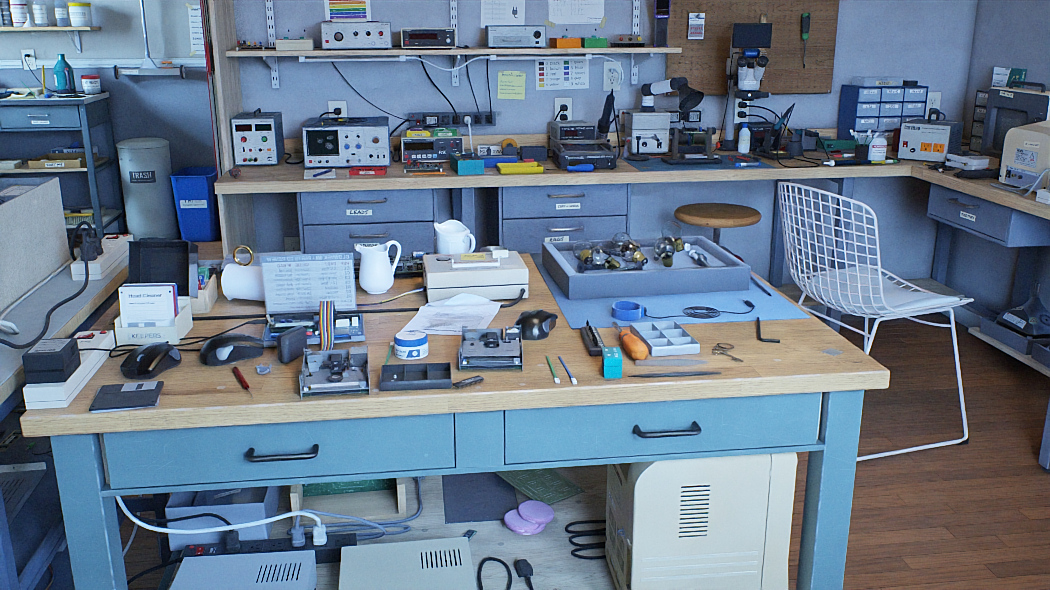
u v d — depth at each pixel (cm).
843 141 376.9
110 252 197.8
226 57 335.3
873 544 243.5
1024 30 366.7
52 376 138.1
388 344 164.4
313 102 371.4
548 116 385.3
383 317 178.9
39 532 162.5
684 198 403.1
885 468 283.9
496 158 336.9
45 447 194.3
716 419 153.6
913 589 224.5
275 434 144.2
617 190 331.6
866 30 392.5
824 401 157.2
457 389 144.7
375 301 188.8
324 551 191.8
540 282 201.7
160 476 143.7
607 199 332.1
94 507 143.7
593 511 212.4
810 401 154.9
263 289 184.2
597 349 158.1
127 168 550.9
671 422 152.6
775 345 163.3
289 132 373.5
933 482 275.4
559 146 336.1
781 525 167.9
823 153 368.7
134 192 554.2
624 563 173.7
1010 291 381.9
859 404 156.3
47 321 162.3
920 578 228.9
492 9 370.2
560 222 332.2
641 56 369.7
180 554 199.3
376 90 373.3
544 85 381.3
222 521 196.4
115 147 577.7
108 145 572.1
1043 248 361.1
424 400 142.6
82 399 141.4
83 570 146.4
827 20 386.4
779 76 390.5
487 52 346.6
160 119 576.5
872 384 152.1
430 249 328.8
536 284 200.3
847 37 392.3
